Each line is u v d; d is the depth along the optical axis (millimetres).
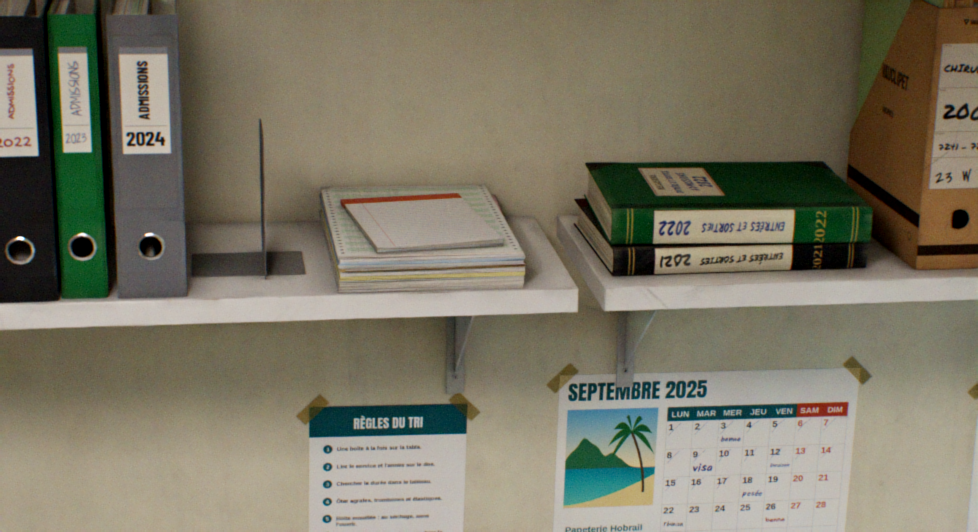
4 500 2464
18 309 2068
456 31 2365
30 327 2077
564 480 2581
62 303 2075
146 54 2013
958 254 2259
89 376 2429
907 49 2252
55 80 2012
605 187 2288
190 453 2484
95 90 2022
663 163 2407
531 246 2319
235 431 2484
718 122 2457
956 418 2648
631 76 2419
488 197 2368
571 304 2169
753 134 2470
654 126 2445
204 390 2460
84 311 2081
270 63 2341
